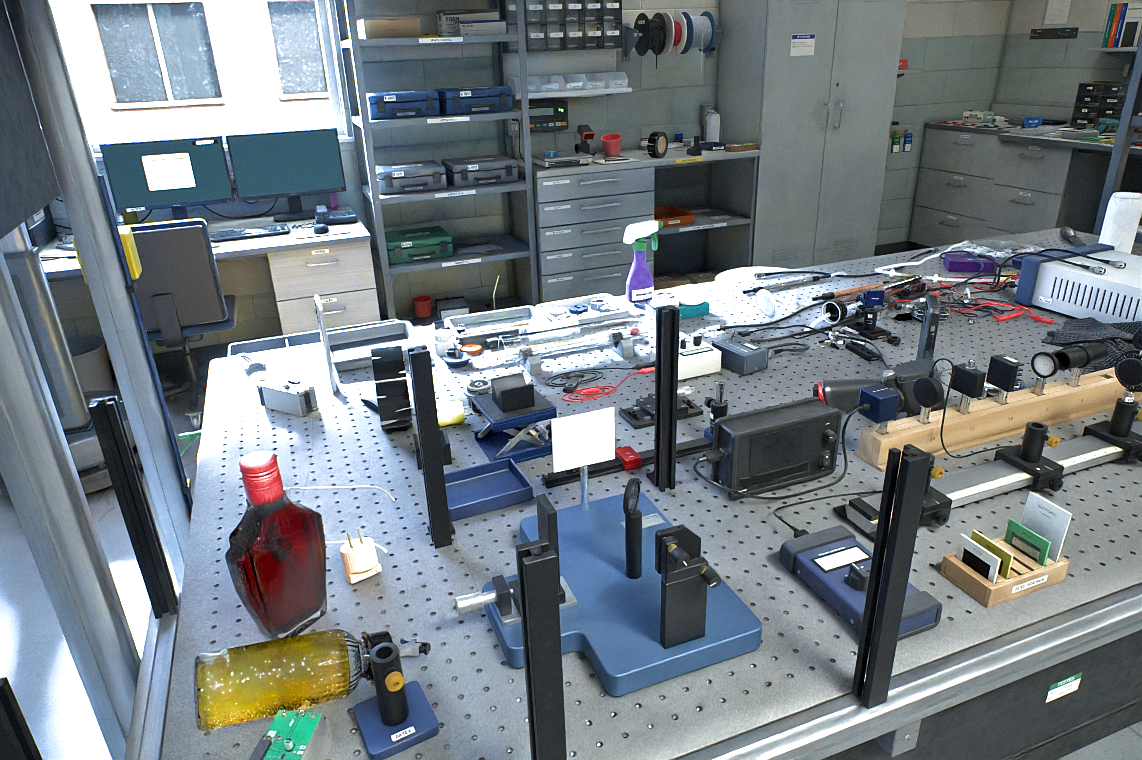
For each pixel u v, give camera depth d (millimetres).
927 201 5165
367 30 3331
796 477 1028
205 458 1168
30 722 1844
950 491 964
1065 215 4204
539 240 3869
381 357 1178
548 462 1119
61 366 2651
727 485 1005
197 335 3223
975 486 971
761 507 992
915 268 1966
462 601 754
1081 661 854
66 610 745
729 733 671
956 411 1122
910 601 766
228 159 3656
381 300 4164
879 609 648
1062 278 1579
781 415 1010
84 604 750
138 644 2077
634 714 694
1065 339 1455
